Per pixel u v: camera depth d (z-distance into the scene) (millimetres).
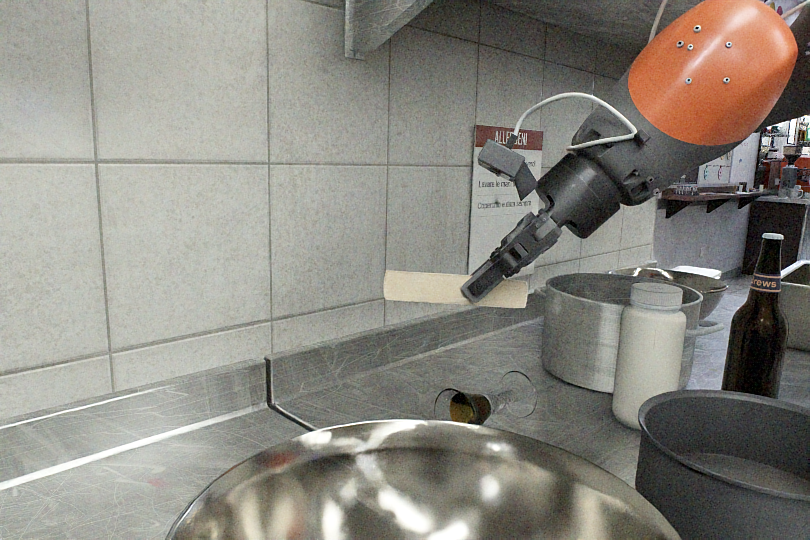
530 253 522
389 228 877
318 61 741
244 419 694
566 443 656
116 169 590
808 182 6990
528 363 914
